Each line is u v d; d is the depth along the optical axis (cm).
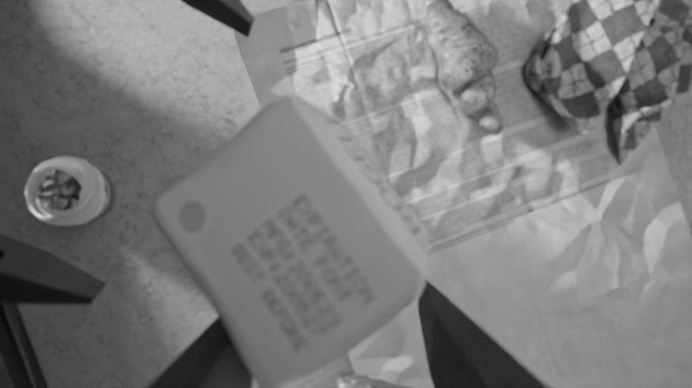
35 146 38.9
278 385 6.2
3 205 38.5
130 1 40.0
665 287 45.9
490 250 43.7
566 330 44.5
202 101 40.6
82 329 39.1
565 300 44.5
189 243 6.7
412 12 43.1
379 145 42.5
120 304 39.5
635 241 45.5
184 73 40.5
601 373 44.9
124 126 39.8
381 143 42.5
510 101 44.1
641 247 45.6
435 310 8.3
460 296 43.2
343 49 42.2
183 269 40.2
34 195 34.4
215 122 40.7
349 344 6.6
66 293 7.7
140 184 39.9
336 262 6.2
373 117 42.5
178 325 40.1
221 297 6.6
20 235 38.6
